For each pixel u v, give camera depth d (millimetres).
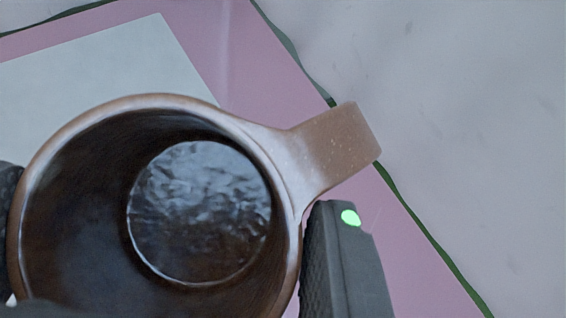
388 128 436
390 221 457
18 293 104
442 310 423
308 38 490
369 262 92
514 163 320
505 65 292
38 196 110
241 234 191
